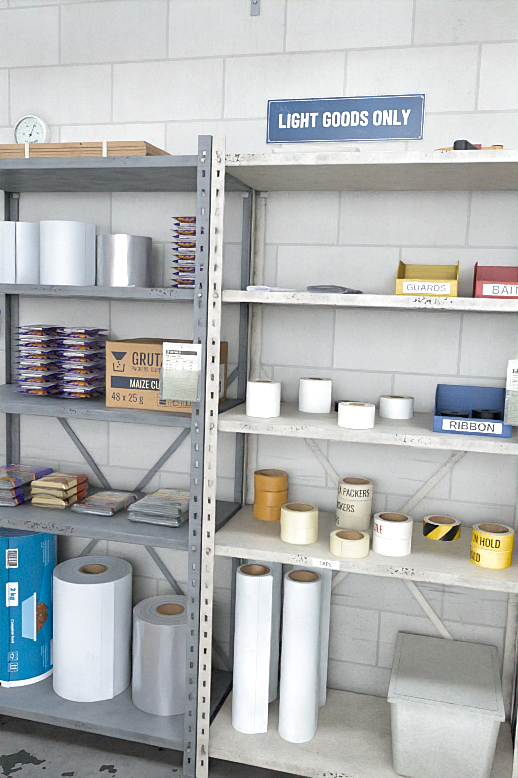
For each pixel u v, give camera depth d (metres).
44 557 2.430
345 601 2.445
